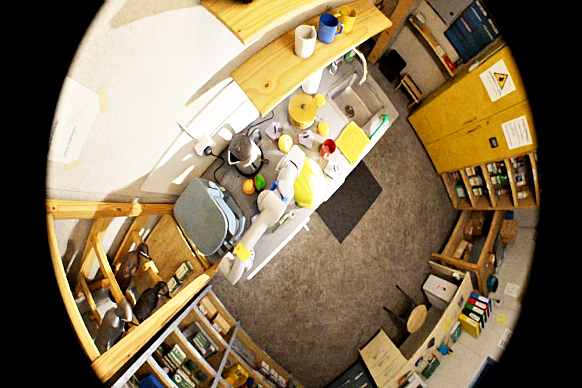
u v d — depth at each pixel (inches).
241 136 29.28
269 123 38.50
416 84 70.63
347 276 72.97
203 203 24.59
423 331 64.37
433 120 61.40
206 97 21.96
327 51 22.80
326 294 72.06
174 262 32.58
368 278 73.42
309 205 35.80
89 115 7.60
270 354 68.95
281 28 21.31
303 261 72.32
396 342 72.41
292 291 71.37
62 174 6.59
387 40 60.30
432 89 64.42
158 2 7.07
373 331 72.17
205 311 59.57
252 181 36.71
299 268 72.07
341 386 60.00
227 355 46.95
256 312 69.95
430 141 70.09
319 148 38.81
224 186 37.25
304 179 31.53
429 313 69.41
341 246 73.50
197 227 24.34
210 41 15.06
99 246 14.46
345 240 73.72
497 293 36.06
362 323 72.13
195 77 17.53
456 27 32.65
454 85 41.47
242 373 49.06
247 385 48.89
